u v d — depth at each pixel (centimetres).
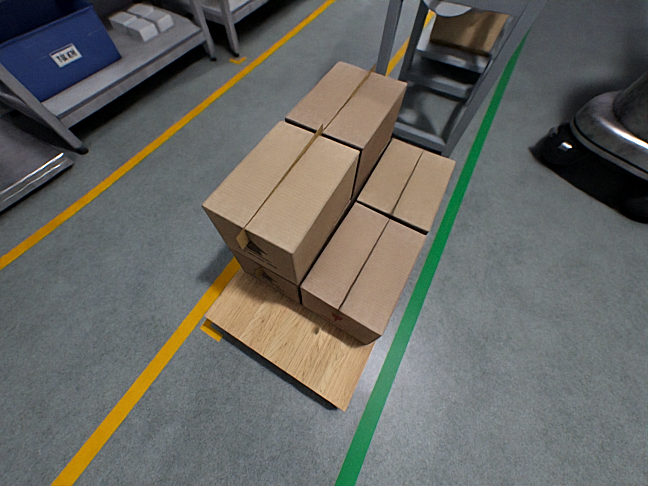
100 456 72.3
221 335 86.9
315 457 72.0
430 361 83.5
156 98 147.0
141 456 72.2
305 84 153.9
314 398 78.5
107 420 75.9
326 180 54.7
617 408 78.3
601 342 86.7
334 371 69.9
